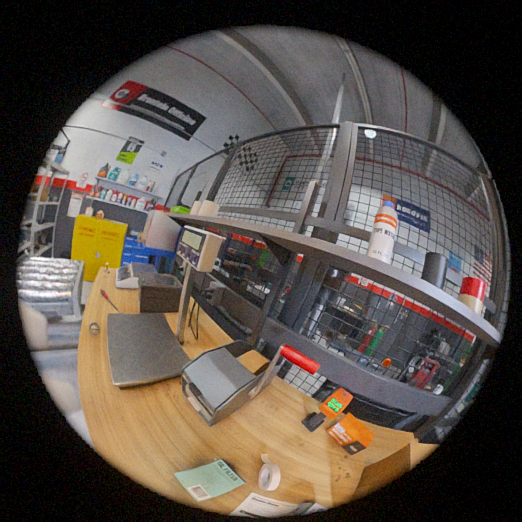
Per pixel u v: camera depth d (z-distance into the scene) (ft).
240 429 0.765
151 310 1.909
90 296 1.146
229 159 3.433
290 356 0.813
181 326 1.557
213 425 0.722
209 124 6.545
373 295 8.884
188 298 1.535
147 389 0.742
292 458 0.458
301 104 6.156
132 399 0.521
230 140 8.658
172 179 7.165
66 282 0.943
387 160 7.658
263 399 1.253
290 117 8.499
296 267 12.970
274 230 1.037
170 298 2.161
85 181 2.195
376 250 0.847
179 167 7.080
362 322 7.596
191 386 0.743
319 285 1.767
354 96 3.136
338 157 1.660
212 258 1.294
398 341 6.918
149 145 4.545
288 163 14.539
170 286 2.144
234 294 2.205
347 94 3.272
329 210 1.730
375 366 2.280
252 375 0.979
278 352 0.876
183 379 0.914
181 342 1.603
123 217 5.566
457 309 0.241
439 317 4.763
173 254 3.900
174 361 1.164
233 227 1.392
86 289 3.268
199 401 0.783
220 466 0.238
